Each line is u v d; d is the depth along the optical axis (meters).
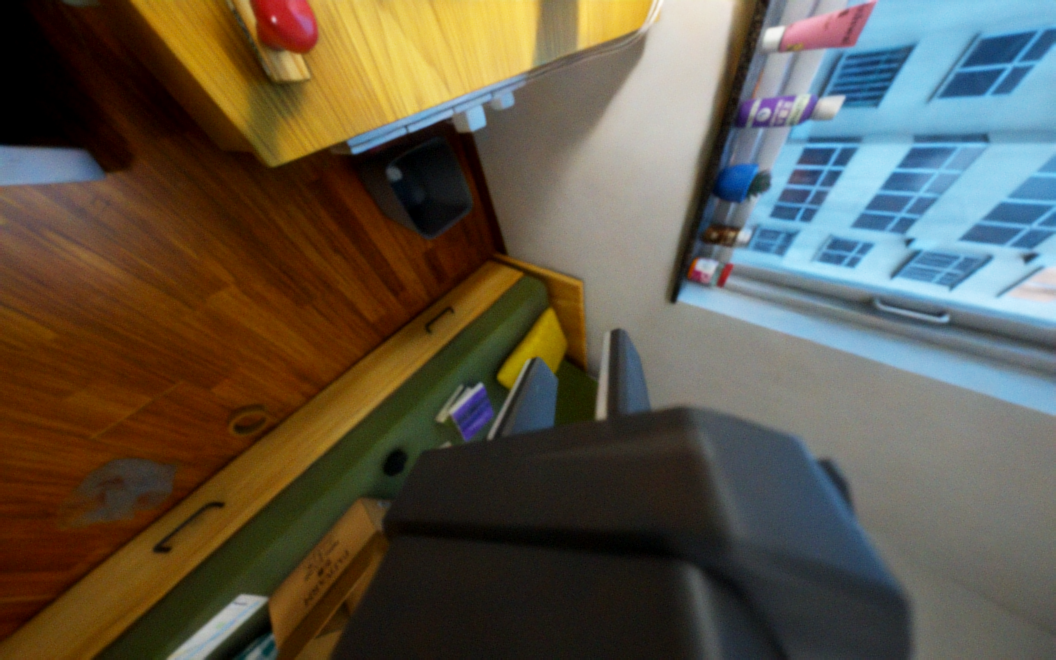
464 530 0.059
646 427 0.052
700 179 0.613
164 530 0.739
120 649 0.573
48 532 0.643
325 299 0.895
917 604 0.868
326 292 0.890
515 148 0.898
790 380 0.798
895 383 0.627
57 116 0.471
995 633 0.806
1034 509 0.611
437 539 0.063
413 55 0.230
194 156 0.594
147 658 0.557
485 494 0.062
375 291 1.011
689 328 0.918
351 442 0.798
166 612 0.602
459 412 0.919
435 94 0.255
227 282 0.708
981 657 0.785
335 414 0.889
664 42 0.506
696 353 0.973
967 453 0.625
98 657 0.579
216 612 0.613
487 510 0.058
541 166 0.877
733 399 1.004
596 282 1.073
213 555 0.669
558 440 0.062
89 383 0.605
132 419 0.675
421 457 0.092
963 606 0.848
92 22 0.463
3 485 0.572
